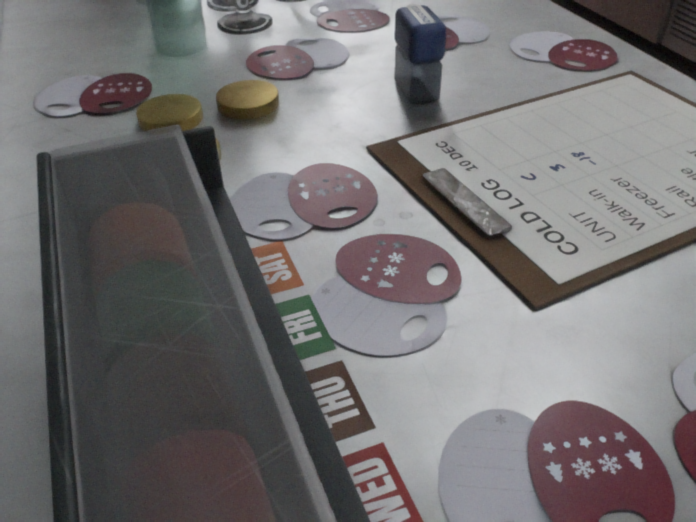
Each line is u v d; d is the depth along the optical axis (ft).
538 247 1.506
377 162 1.822
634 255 1.483
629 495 1.044
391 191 1.713
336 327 1.339
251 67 2.300
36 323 1.367
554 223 1.573
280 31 2.561
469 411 1.182
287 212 1.643
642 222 1.571
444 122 1.988
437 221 1.612
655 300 1.390
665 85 2.159
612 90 2.101
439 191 1.665
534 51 2.379
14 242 1.577
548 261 1.468
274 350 1.058
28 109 2.102
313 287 1.438
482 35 2.487
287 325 1.143
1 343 1.325
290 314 1.163
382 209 1.654
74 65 2.355
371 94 2.137
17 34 2.596
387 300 1.397
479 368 1.257
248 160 1.841
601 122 1.943
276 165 1.819
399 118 2.011
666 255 1.501
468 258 1.504
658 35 8.499
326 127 1.976
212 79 2.243
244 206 1.665
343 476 0.884
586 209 1.614
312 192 1.703
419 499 1.053
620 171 1.741
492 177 1.728
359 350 1.291
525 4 2.749
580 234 1.540
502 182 1.710
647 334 1.316
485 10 2.701
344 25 2.582
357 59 2.347
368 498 0.892
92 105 2.097
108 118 2.044
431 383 1.232
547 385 1.223
